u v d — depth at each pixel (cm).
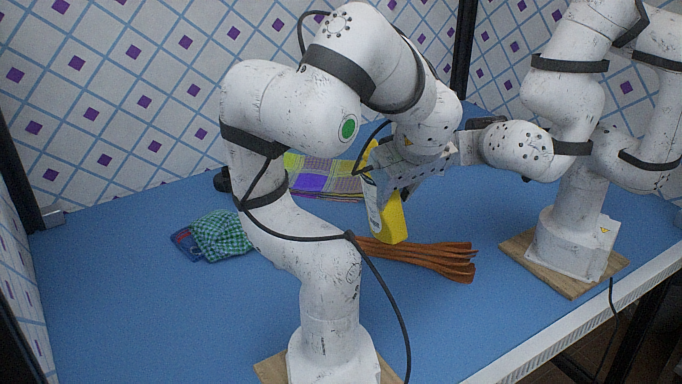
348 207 119.0
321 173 129.0
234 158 62.0
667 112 72.9
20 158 106.7
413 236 110.1
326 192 120.9
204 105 123.8
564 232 96.5
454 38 157.9
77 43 102.6
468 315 91.7
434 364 83.1
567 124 78.1
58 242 109.1
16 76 99.4
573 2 73.9
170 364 83.3
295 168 131.6
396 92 58.2
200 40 115.9
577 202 92.8
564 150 77.9
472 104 164.9
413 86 59.4
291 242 64.4
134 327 89.8
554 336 87.9
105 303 94.5
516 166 78.7
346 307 66.1
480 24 152.7
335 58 50.1
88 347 86.2
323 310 65.4
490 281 98.7
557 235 96.1
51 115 106.2
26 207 109.0
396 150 79.3
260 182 65.0
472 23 153.5
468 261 98.0
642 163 78.0
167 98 118.0
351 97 51.8
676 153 76.9
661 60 71.3
